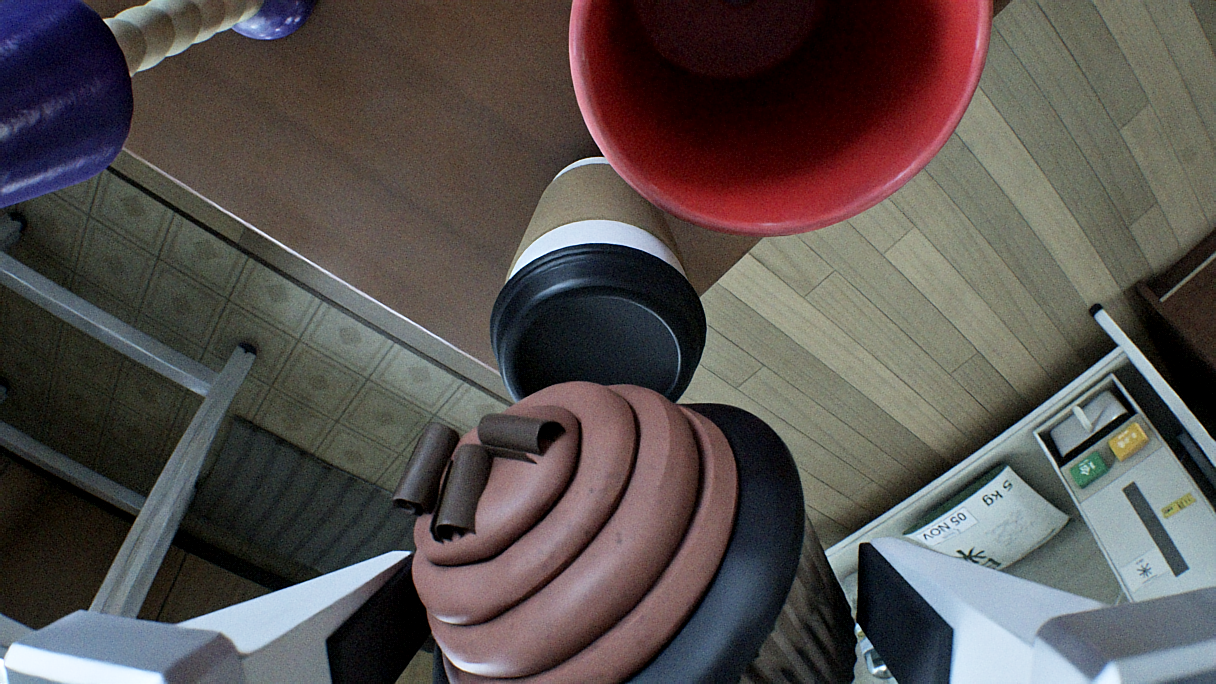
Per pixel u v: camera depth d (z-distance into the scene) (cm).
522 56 24.5
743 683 7.2
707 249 29.8
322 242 29.3
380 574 9.0
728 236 29.4
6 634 64.5
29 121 9.9
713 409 10.5
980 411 134.3
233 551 165.2
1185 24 83.0
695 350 19.7
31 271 97.7
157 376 126.8
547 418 8.7
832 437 138.0
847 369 126.4
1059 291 115.2
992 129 96.3
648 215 22.0
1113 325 111.7
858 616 9.7
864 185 18.1
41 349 122.2
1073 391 113.4
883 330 120.7
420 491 8.6
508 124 26.2
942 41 16.4
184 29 16.2
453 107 25.7
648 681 7.2
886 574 8.5
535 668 7.5
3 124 9.4
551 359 19.8
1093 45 86.8
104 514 141.6
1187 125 93.5
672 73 23.7
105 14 22.4
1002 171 100.6
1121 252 109.6
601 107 16.5
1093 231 107.1
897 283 114.3
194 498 151.5
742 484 8.6
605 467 8.0
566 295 18.3
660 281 18.8
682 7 22.7
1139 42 85.7
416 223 28.8
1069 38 86.5
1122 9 82.9
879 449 140.7
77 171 11.9
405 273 30.4
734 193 19.2
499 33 23.9
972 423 136.5
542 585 7.5
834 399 131.2
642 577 7.4
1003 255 110.5
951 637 6.7
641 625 7.2
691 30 23.2
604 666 7.2
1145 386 112.0
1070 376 128.7
